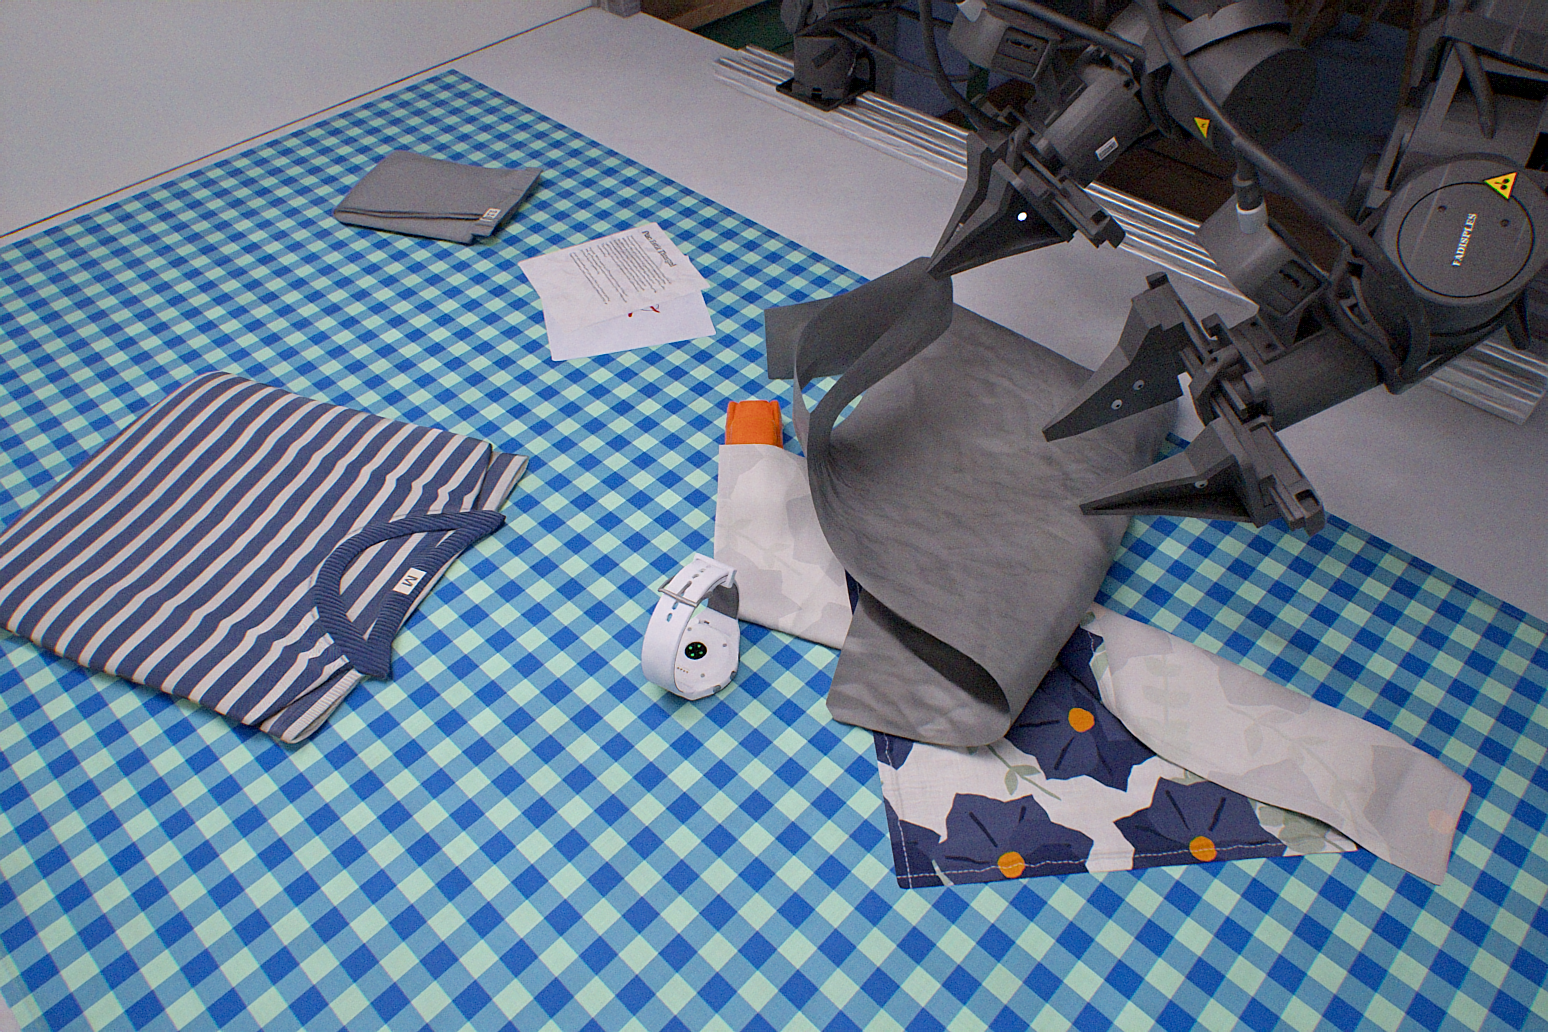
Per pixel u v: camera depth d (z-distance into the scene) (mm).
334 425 758
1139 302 560
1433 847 544
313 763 590
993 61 571
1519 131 488
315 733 603
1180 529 697
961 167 983
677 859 548
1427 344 452
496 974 510
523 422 780
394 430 753
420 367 825
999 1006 496
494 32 1222
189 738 602
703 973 509
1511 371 785
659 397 796
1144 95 584
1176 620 647
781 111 1104
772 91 1101
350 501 713
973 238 648
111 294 899
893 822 559
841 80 1057
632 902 533
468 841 557
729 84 1140
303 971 513
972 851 547
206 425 757
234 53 1032
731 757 588
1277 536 692
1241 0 550
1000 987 502
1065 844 549
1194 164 2702
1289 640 635
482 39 1215
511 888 539
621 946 518
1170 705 595
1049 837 552
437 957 516
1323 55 3120
